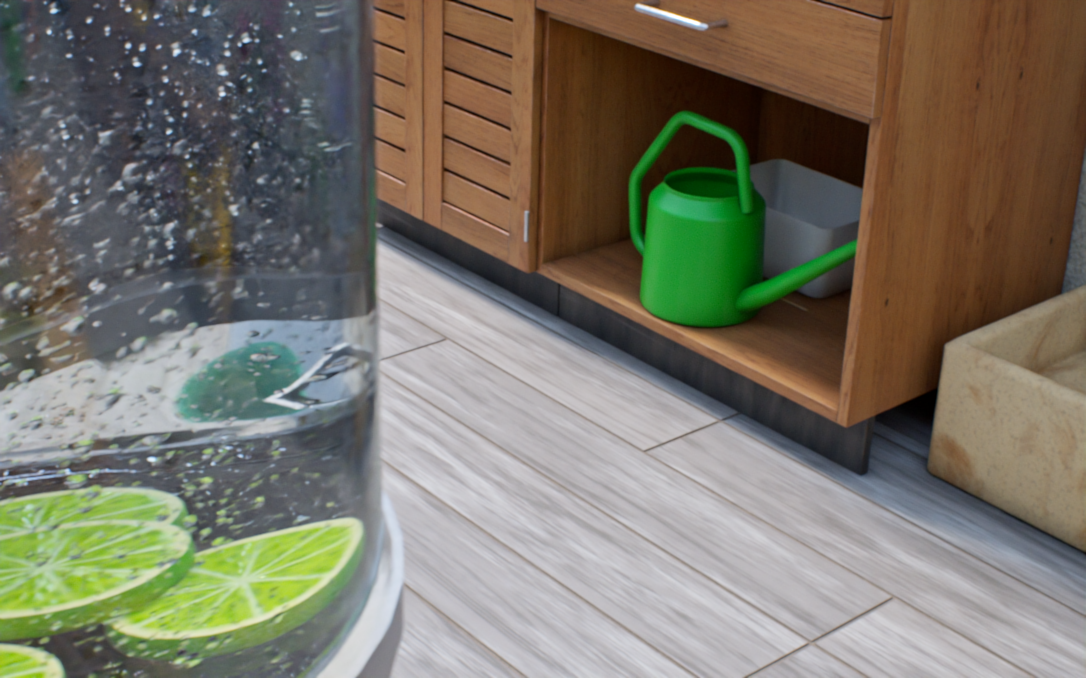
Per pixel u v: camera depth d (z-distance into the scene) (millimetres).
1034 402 2058
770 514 2134
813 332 2385
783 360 2299
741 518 2124
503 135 2549
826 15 1974
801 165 2751
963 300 2239
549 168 2523
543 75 2458
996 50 2082
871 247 2055
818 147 2710
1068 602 1961
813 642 1884
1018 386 2072
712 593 1967
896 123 1998
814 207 2677
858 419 2174
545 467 2229
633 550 2049
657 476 2215
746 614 1929
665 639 1880
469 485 2181
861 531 2101
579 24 2363
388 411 2361
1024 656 1861
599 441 2298
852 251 2188
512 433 2312
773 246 2520
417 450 2261
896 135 2007
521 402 2397
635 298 2476
